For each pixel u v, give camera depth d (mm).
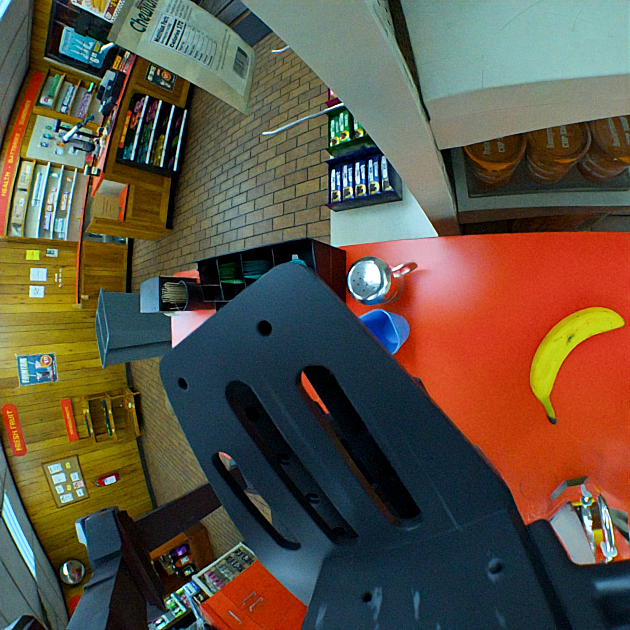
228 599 1345
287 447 61
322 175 1514
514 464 302
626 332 217
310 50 109
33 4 1074
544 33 99
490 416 330
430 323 386
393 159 235
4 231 2101
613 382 226
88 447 3110
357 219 722
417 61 161
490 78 131
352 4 78
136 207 2295
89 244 3021
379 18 97
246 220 1923
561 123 147
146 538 197
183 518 249
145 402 3516
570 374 264
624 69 74
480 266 339
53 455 2605
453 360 366
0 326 2146
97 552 106
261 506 1972
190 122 2609
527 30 105
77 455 2931
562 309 272
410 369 405
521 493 290
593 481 174
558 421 270
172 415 810
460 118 179
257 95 1880
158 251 2958
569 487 227
